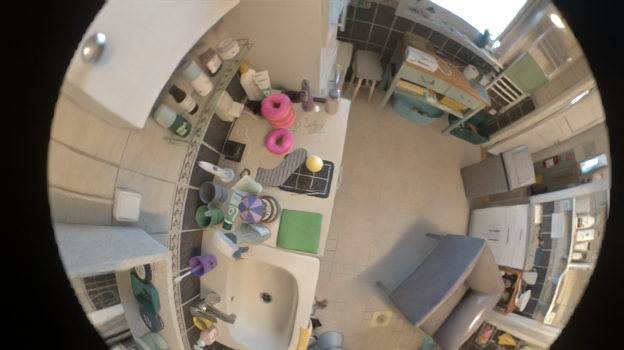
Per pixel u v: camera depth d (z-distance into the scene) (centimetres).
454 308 79.3
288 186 56.0
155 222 27.2
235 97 57.4
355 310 119.4
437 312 76.7
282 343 46.2
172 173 33.5
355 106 162.7
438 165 154.2
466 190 145.7
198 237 47.2
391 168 150.2
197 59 30.5
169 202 33.0
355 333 112.7
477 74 83.3
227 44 31.9
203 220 45.8
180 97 27.1
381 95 168.3
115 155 14.2
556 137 66.1
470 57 86.3
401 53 91.9
